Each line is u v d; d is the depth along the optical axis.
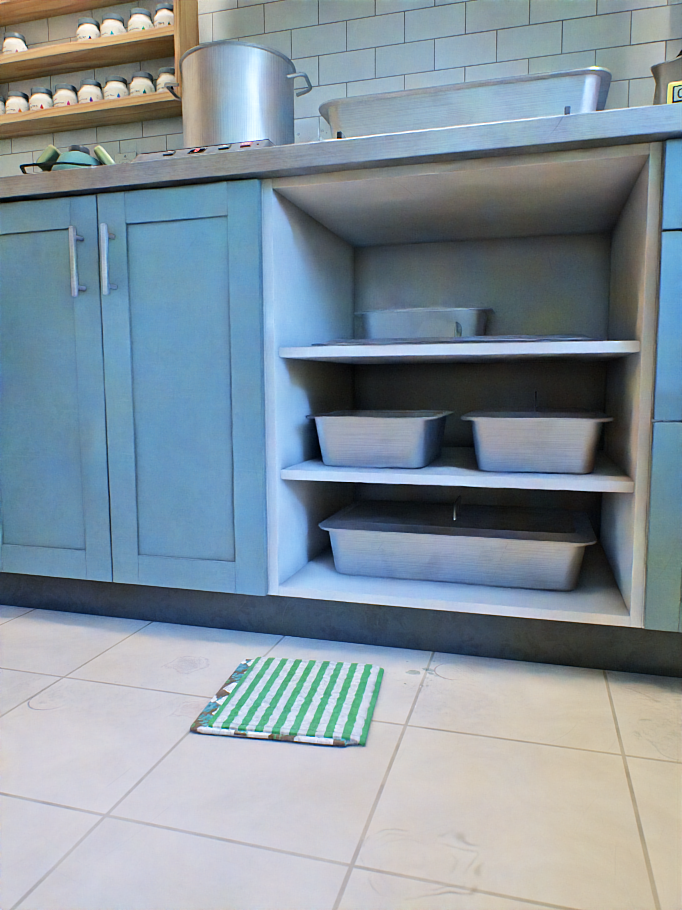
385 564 1.311
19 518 1.408
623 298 1.299
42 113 1.840
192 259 1.236
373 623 1.280
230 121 1.357
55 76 1.934
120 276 1.275
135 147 1.886
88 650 1.265
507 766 0.877
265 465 1.248
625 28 1.516
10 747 0.928
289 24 1.729
